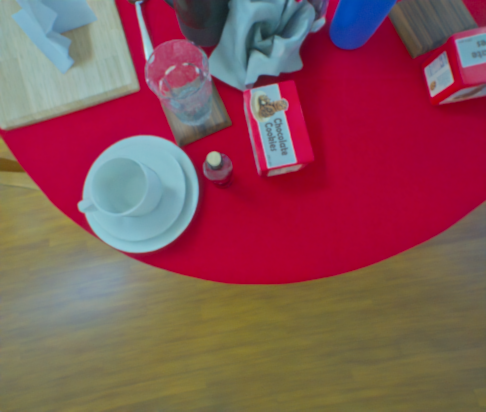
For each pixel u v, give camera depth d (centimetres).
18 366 106.5
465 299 97.5
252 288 103.9
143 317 105.4
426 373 94.8
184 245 33.3
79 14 37.5
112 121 37.0
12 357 107.2
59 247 113.0
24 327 108.7
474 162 32.1
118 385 102.2
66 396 103.2
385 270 101.0
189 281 106.3
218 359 100.7
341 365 97.0
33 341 107.5
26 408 103.8
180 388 100.2
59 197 35.7
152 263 33.3
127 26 39.2
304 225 32.5
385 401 94.4
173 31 38.5
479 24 34.8
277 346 99.7
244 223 33.2
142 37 38.7
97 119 37.2
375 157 33.2
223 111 35.1
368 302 99.6
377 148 33.3
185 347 102.3
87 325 106.7
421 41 34.3
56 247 113.1
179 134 35.0
